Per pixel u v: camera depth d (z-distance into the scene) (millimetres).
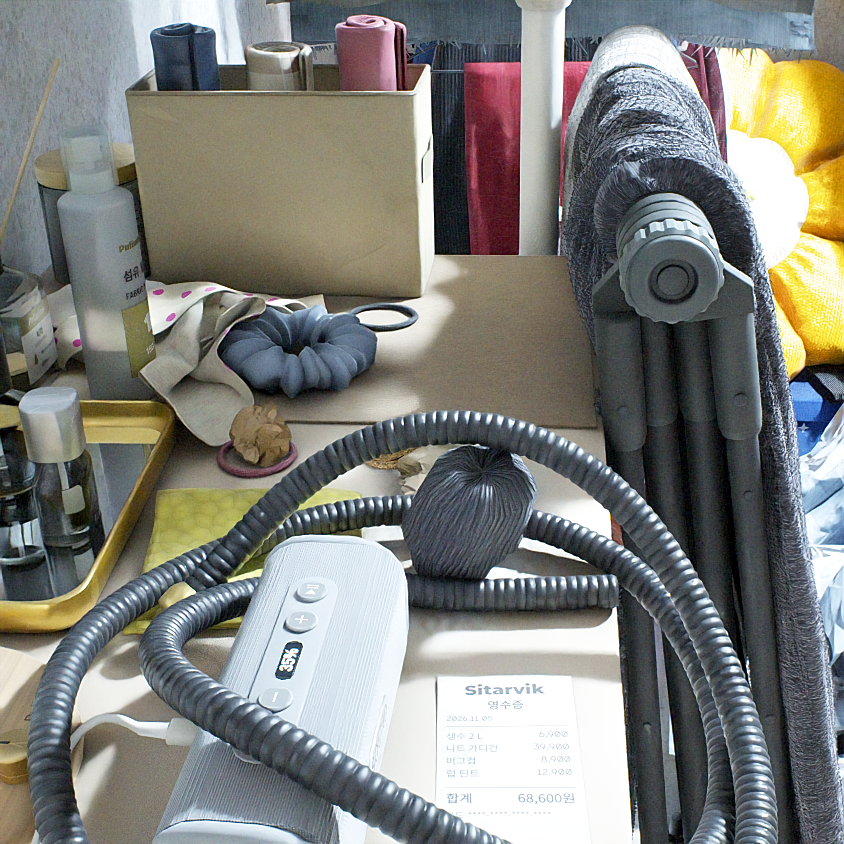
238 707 412
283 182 884
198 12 1526
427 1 1119
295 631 472
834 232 2238
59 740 468
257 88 876
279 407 773
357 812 392
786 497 754
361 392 787
